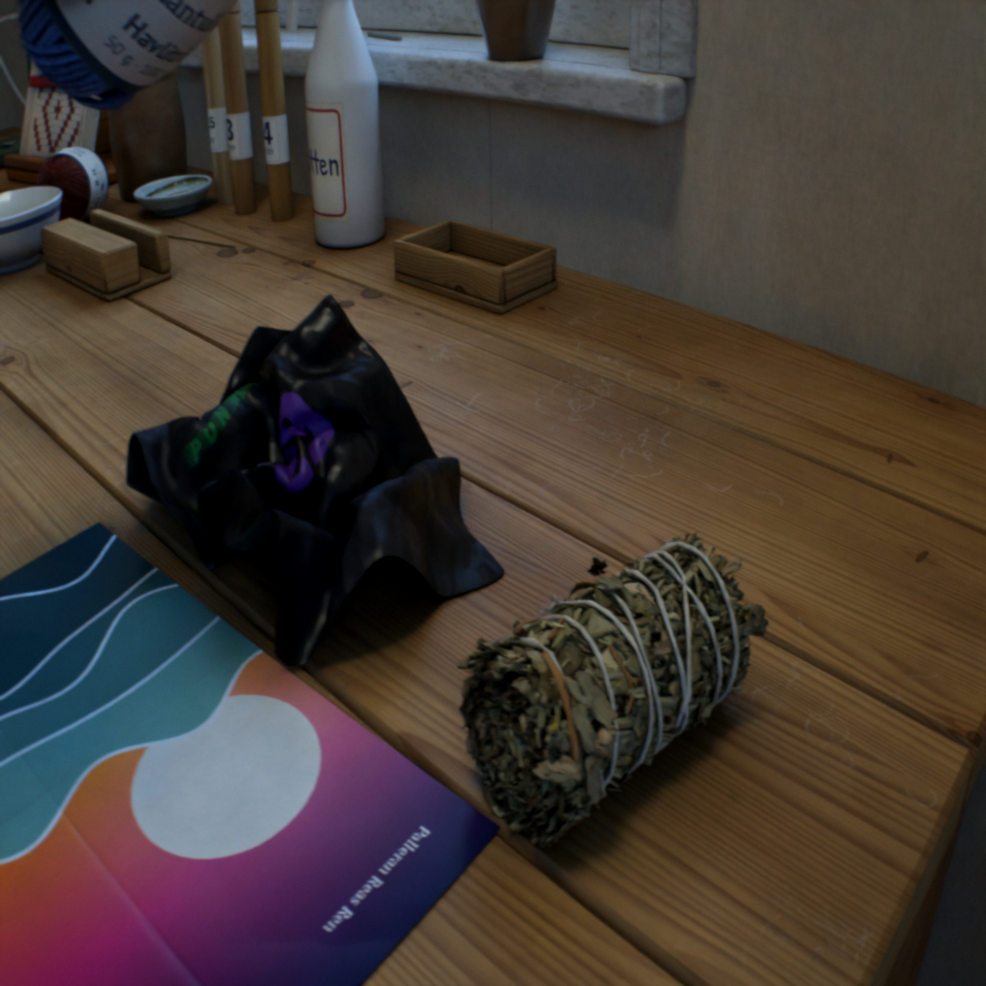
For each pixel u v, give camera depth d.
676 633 0.327
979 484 0.495
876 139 0.599
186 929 0.283
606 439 0.546
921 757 0.333
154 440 0.456
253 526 0.393
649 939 0.280
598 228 0.798
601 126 0.764
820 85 0.616
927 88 0.562
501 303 0.712
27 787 0.330
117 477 0.526
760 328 0.710
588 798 0.304
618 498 0.492
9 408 0.612
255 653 0.394
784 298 0.687
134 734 0.354
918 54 0.559
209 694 0.373
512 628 0.406
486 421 0.569
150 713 0.364
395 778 0.336
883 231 0.615
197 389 0.622
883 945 0.272
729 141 0.682
